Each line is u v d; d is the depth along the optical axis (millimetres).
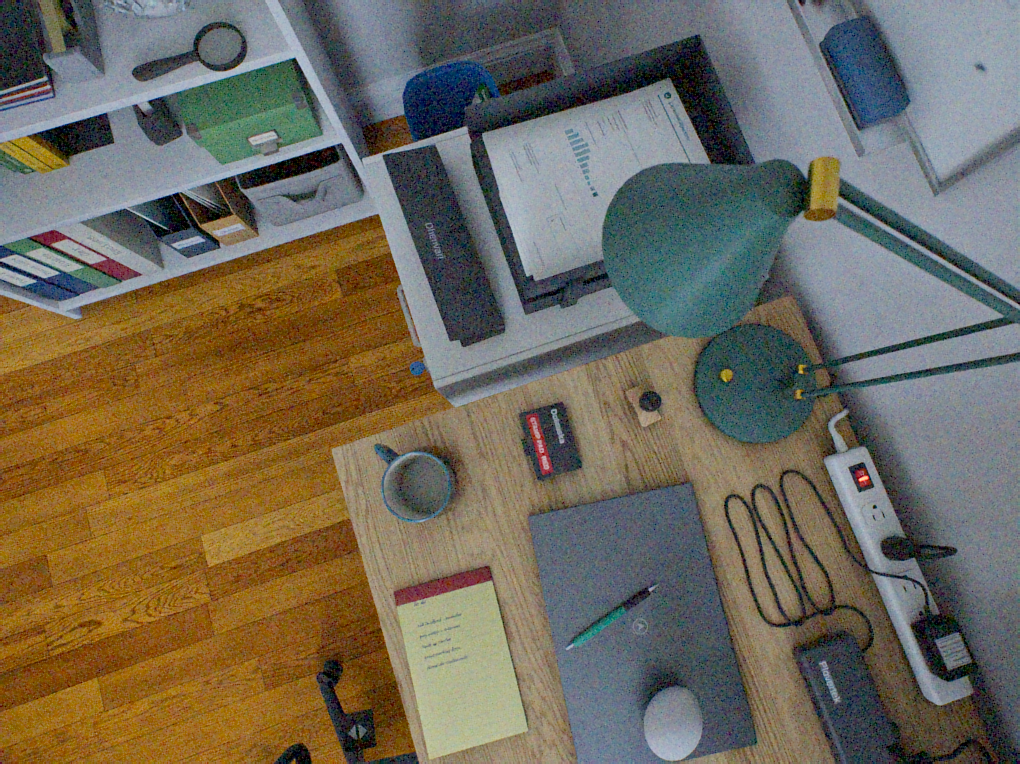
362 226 1596
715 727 690
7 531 1466
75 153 1190
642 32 1066
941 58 504
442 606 728
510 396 775
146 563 1453
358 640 1423
